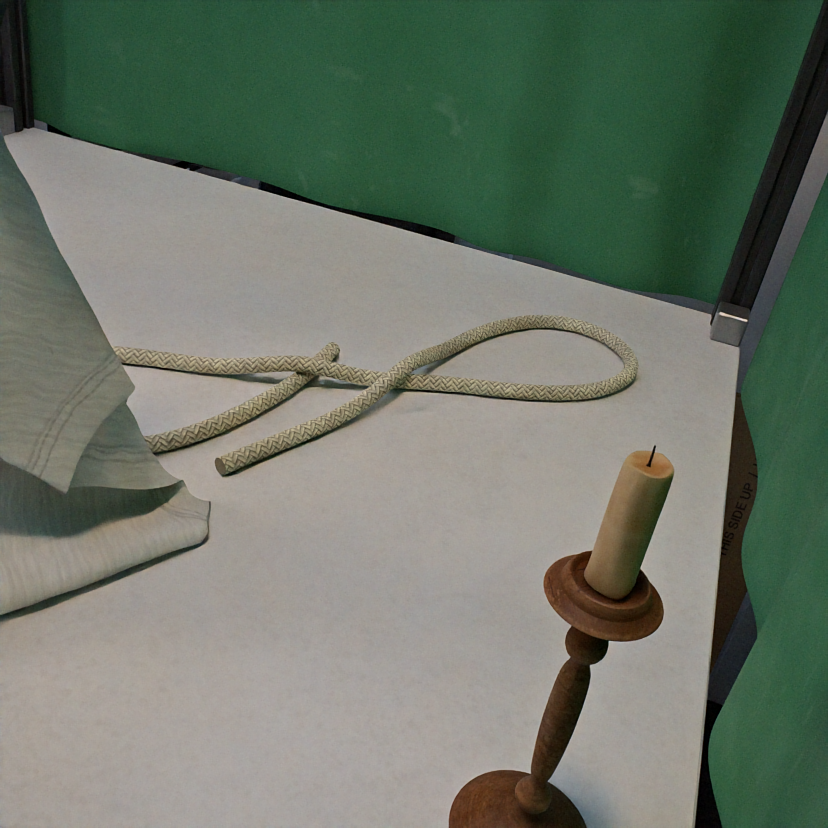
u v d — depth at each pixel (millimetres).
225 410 610
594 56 819
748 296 822
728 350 808
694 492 611
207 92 966
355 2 857
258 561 493
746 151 819
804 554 373
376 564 505
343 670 438
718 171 831
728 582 1420
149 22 939
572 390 683
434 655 455
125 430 465
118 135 1005
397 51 874
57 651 422
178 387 625
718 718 433
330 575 492
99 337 433
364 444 601
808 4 750
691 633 496
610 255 884
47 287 405
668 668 471
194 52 949
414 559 513
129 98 982
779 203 777
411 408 647
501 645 467
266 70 930
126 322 689
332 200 960
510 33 827
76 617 441
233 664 431
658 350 786
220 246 832
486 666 454
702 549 560
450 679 443
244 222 889
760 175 823
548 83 838
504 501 571
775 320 691
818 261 622
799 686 349
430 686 438
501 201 898
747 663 410
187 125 990
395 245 897
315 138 935
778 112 794
